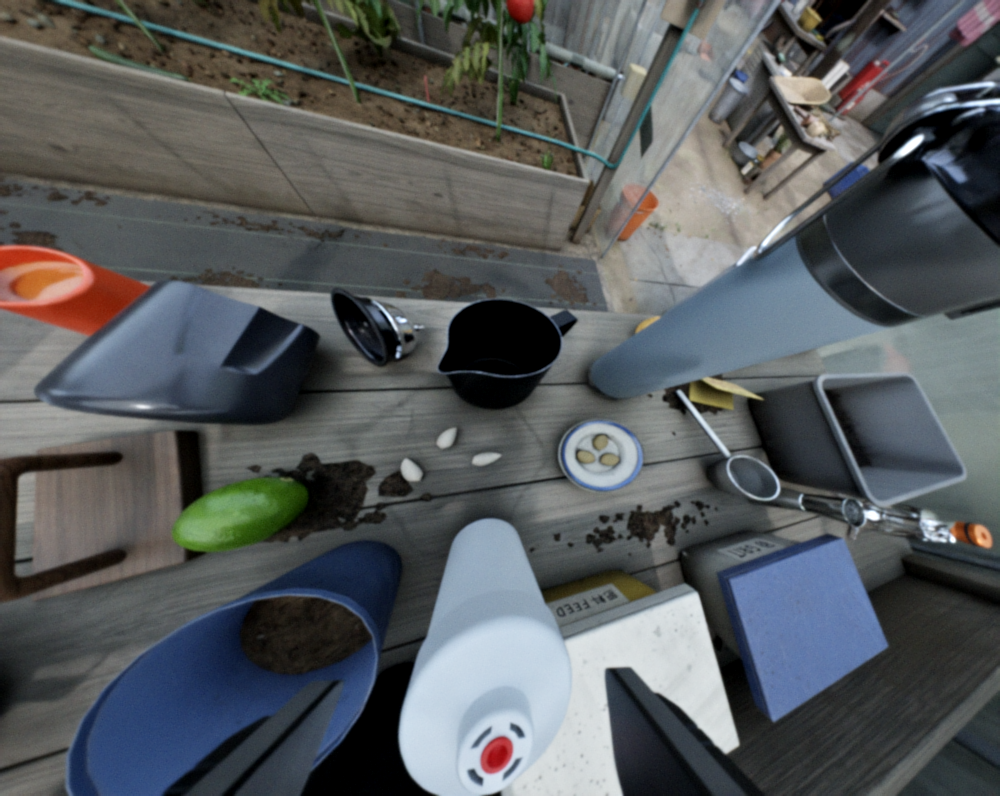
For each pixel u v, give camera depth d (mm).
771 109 2171
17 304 128
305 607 140
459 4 645
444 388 242
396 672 166
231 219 958
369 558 158
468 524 210
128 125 724
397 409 219
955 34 1943
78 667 138
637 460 254
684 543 260
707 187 2056
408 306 248
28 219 790
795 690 173
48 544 138
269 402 154
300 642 135
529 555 216
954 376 465
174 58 707
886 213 72
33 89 641
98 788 84
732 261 1855
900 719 187
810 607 195
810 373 406
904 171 70
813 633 189
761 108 2239
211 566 162
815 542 223
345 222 1086
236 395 138
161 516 153
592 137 1391
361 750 120
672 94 2358
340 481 192
